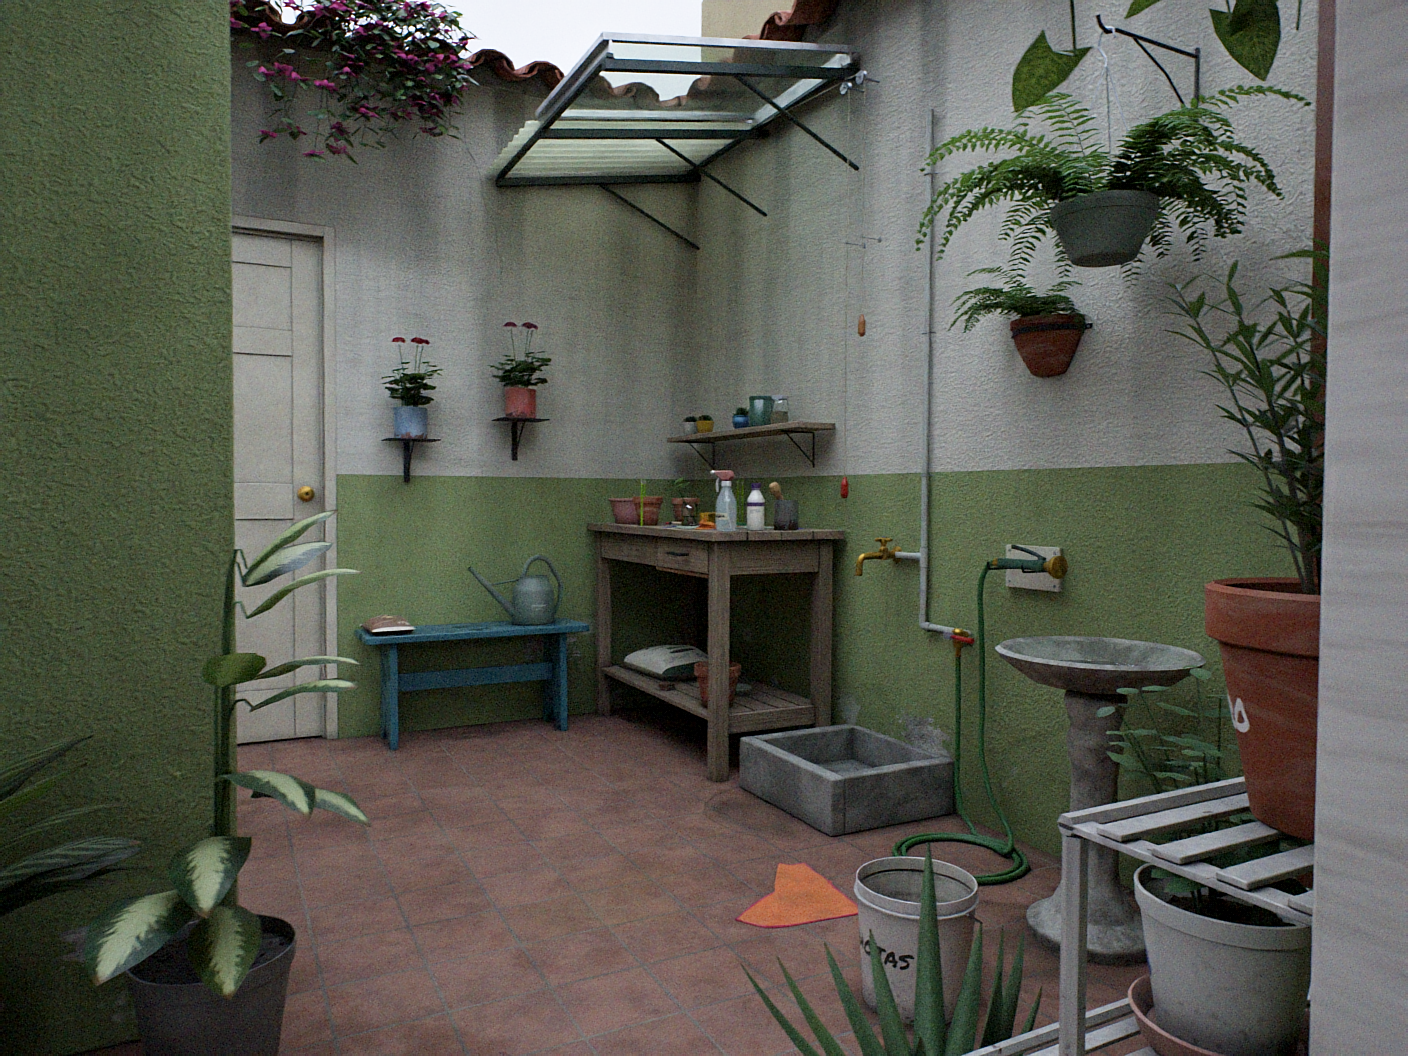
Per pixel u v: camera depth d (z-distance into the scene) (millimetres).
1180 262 2252
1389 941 307
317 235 3723
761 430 3621
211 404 1716
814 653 3467
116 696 1662
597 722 4116
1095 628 2479
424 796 3087
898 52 3165
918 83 3077
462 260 3984
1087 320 2492
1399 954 304
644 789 3175
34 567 1602
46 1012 1629
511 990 1877
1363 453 312
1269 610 475
